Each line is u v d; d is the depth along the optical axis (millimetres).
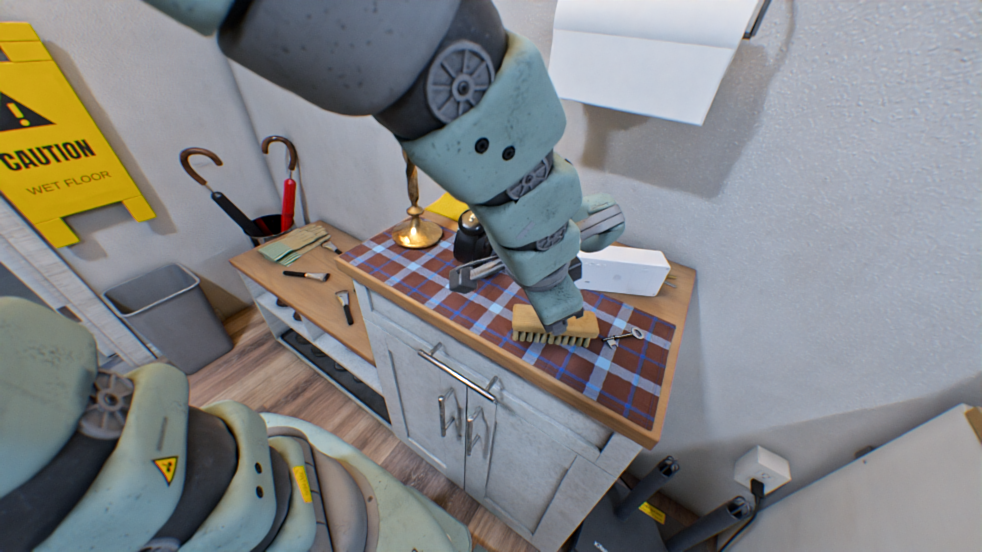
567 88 526
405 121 142
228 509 203
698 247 668
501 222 209
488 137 155
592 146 680
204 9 81
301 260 1254
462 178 164
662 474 775
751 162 552
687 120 462
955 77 401
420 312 558
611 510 1006
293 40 95
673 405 918
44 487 137
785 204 556
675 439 981
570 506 683
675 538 900
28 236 998
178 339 1269
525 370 477
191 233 1365
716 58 414
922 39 401
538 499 776
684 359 822
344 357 1167
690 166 603
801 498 795
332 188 1308
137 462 158
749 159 552
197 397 1301
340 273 1212
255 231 1367
